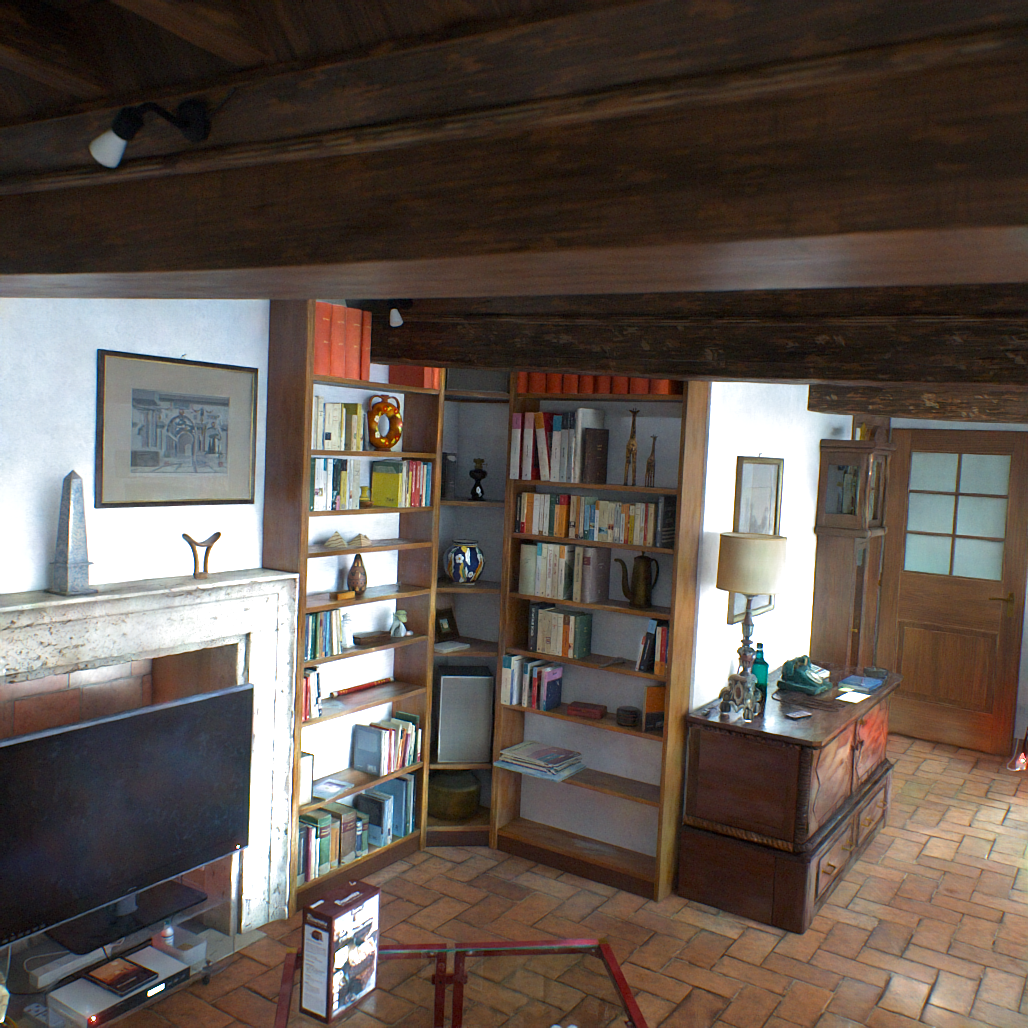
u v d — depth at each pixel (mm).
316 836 3843
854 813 4358
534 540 4499
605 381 4036
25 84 1828
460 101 1353
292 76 1486
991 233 1029
